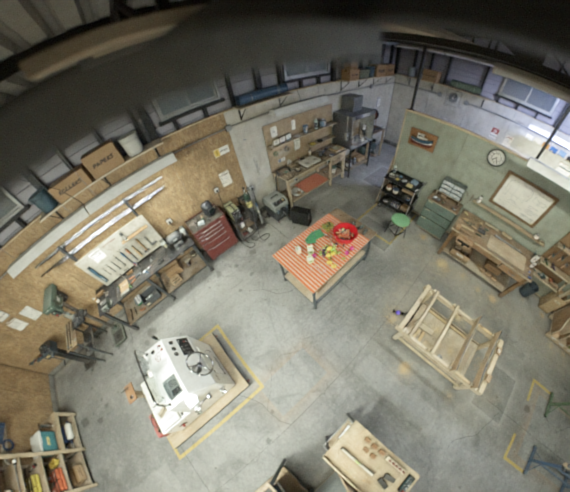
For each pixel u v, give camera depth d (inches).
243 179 152.47
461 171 126.46
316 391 103.91
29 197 52.97
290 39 5.36
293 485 70.57
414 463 78.40
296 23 5.05
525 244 117.01
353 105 164.94
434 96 184.01
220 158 127.60
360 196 197.89
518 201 106.11
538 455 64.06
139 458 76.66
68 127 2.91
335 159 187.26
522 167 93.46
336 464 60.57
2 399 50.85
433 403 95.38
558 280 106.61
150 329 124.52
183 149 105.59
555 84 29.11
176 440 81.06
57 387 92.26
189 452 82.54
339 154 186.78
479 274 134.80
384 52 162.17
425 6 3.89
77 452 70.53
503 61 34.88
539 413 80.64
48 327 84.97
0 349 59.95
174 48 3.56
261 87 114.75
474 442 79.75
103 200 69.77
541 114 120.11
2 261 52.99
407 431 88.44
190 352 78.89
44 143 2.66
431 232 162.74
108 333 121.01
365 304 133.37
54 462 53.31
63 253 74.71
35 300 73.57
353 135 206.39
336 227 125.62
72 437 71.47
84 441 75.65
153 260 117.80
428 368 107.03
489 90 143.21
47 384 87.16
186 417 78.82
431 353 92.16
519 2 2.36
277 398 101.96
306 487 74.99
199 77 4.49
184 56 3.85
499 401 90.01
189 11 12.24
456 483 69.00
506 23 2.98
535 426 76.98
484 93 148.42
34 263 67.55
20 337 70.18
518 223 114.01
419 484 71.77
